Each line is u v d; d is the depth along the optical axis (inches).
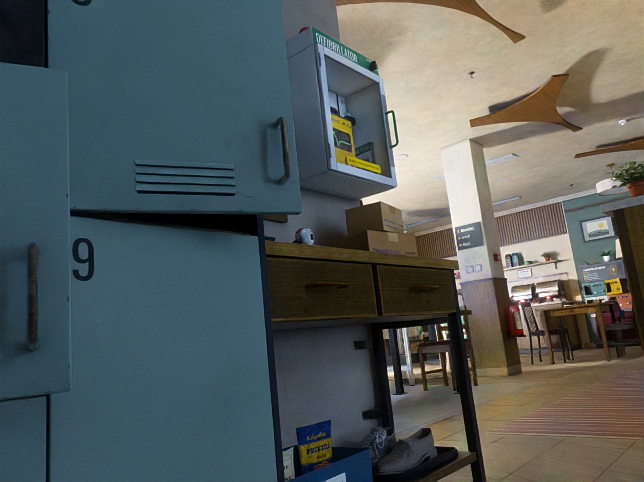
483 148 279.25
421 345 215.81
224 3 35.86
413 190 346.37
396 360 212.33
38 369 21.89
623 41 184.81
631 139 290.53
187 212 32.01
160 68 32.93
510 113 227.21
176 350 32.45
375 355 78.31
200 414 32.79
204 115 33.47
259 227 39.97
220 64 34.73
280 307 46.07
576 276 398.14
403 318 70.98
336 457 56.86
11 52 28.70
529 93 218.21
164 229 33.56
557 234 408.12
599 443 97.82
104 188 29.96
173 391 31.74
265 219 67.96
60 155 24.05
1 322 21.70
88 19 31.70
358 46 169.73
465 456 65.31
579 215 400.11
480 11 151.74
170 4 34.16
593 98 230.26
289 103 36.30
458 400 174.20
